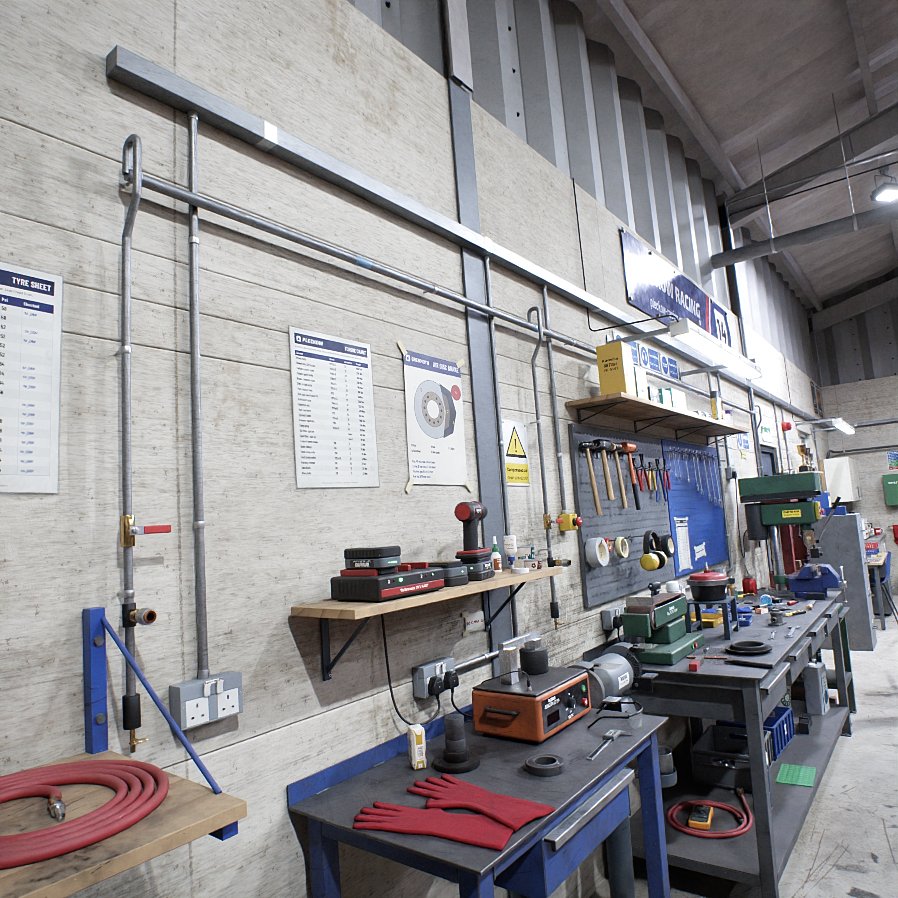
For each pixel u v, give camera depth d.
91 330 1.273
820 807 3.097
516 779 1.558
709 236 5.860
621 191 3.988
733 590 4.177
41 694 1.120
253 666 1.468
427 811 1.396
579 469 2.853
